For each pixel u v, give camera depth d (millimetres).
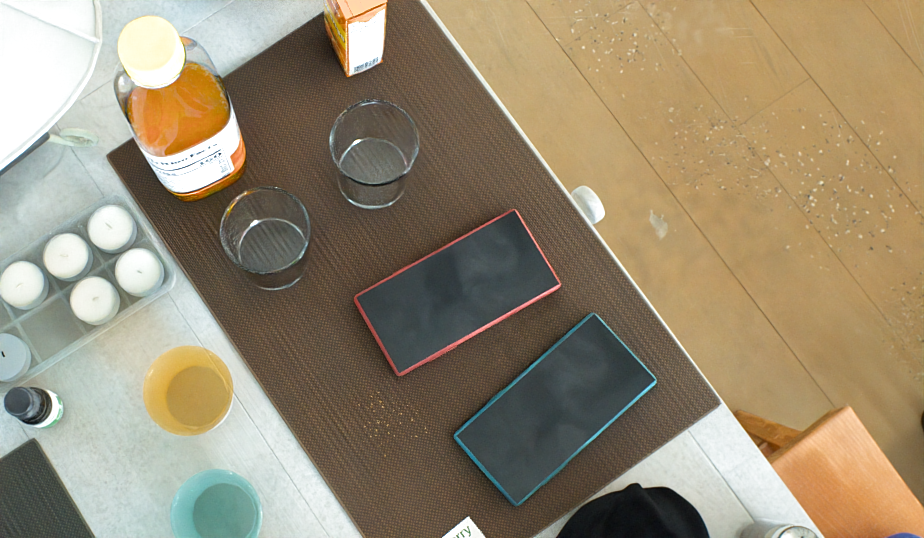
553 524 891
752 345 1655
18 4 683
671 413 900
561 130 1718
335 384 914
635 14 1744
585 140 1715
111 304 915
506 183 935
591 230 926
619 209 1695
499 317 907
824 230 1679
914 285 1661
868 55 1720
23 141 713
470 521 891
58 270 922
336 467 902
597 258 923
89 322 915
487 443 891
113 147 955
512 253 914
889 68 1716
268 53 961
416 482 898
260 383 916
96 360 926
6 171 939
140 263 920
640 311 914
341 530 897
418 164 940
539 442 889
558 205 931
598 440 899
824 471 1181
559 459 886
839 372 1644
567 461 888
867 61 1719
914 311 1655
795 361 1649
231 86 958
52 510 905
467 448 891
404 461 901
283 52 961
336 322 921
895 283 1663
